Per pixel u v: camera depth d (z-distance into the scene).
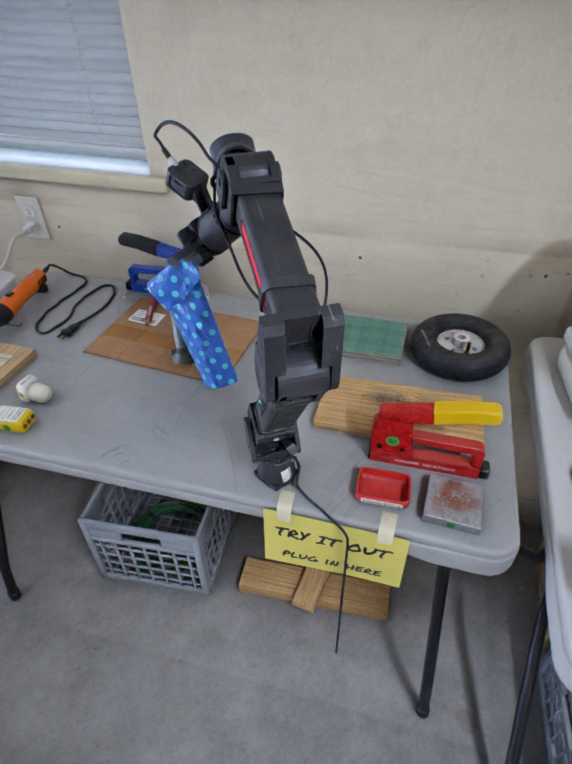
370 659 1.388
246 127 1.139
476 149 1.049
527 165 1.044
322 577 1.501
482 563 0.804
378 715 1.292
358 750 1.239
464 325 1.154
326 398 1.023
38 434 0.988
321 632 1.442
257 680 1.354
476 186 1.092
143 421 1.010
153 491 0.922
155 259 1.419
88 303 1.333
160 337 1.210
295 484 0.873
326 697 1.323
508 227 1.127
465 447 0.857
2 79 1.266
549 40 0.918
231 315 1.283
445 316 1.163
